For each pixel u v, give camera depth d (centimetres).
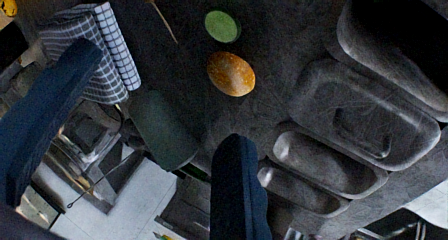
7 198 5.6
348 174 39.6
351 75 23.9
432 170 26.2
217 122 41.6
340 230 48.7
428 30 22.5
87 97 40.7
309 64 25.6
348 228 46.5
